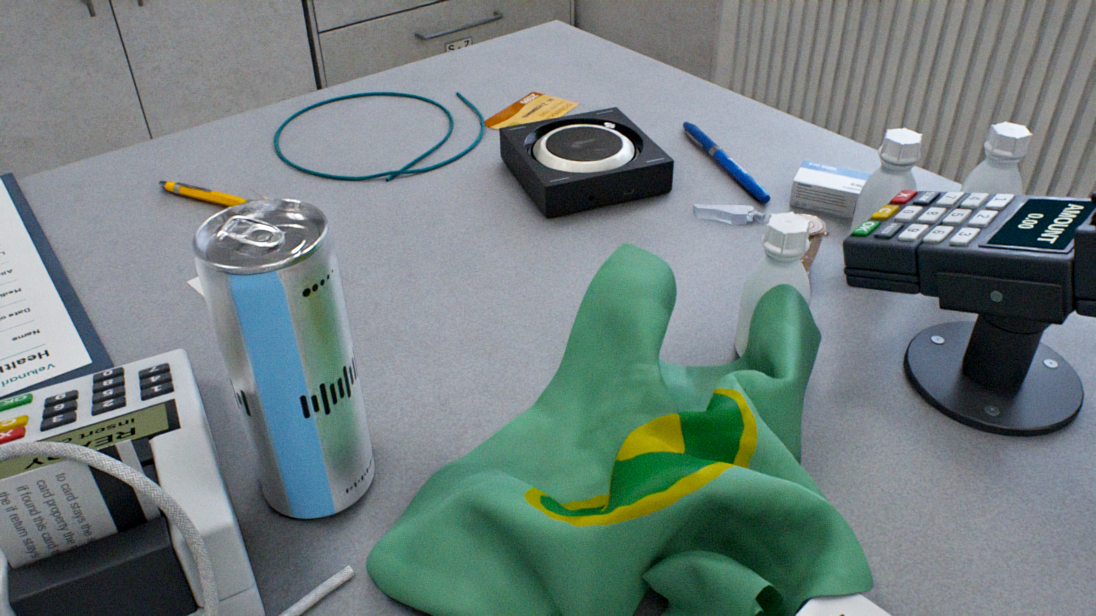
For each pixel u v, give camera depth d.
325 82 2.123
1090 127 1.489
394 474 0.475
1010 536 0.437
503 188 0.718
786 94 1.953
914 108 1.726
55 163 1.812
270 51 1.992
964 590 0.413
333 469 0.431
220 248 0.377
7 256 0.641
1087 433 0.492
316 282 0.376
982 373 0.511
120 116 1.851
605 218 0.679
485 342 0.562
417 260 0.637
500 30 2.378
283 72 2.034
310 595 0.409
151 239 0.664
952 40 1.615
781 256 0.497
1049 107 1.528
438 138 0.791
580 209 0.683
